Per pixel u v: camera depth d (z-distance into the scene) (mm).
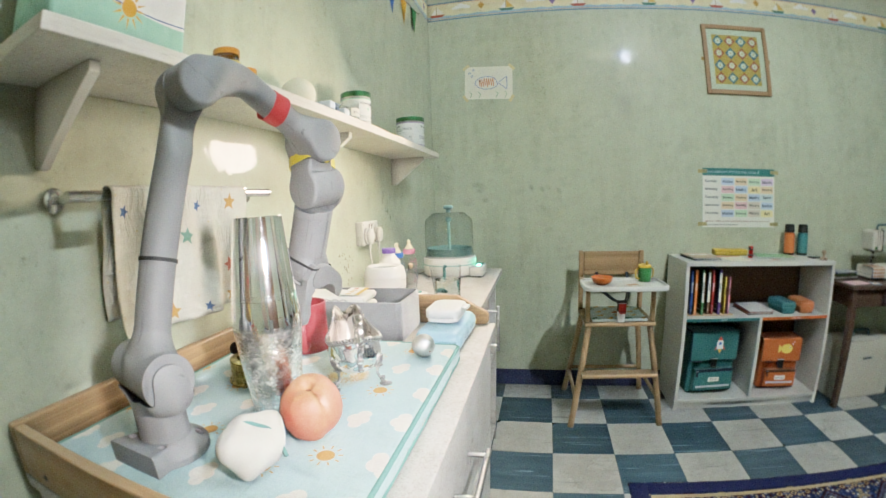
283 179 1060
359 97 1236
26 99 401
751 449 1616
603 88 2304
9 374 385
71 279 494
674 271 2210
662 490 1470
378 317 942
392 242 1888
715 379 2087
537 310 2592
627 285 1964
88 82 390
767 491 1305
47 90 403
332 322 680
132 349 397
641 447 1811
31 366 420
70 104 392
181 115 445
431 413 612
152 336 405
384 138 1263
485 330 1015
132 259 537
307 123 595
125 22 424
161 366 388
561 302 2549
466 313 1007
